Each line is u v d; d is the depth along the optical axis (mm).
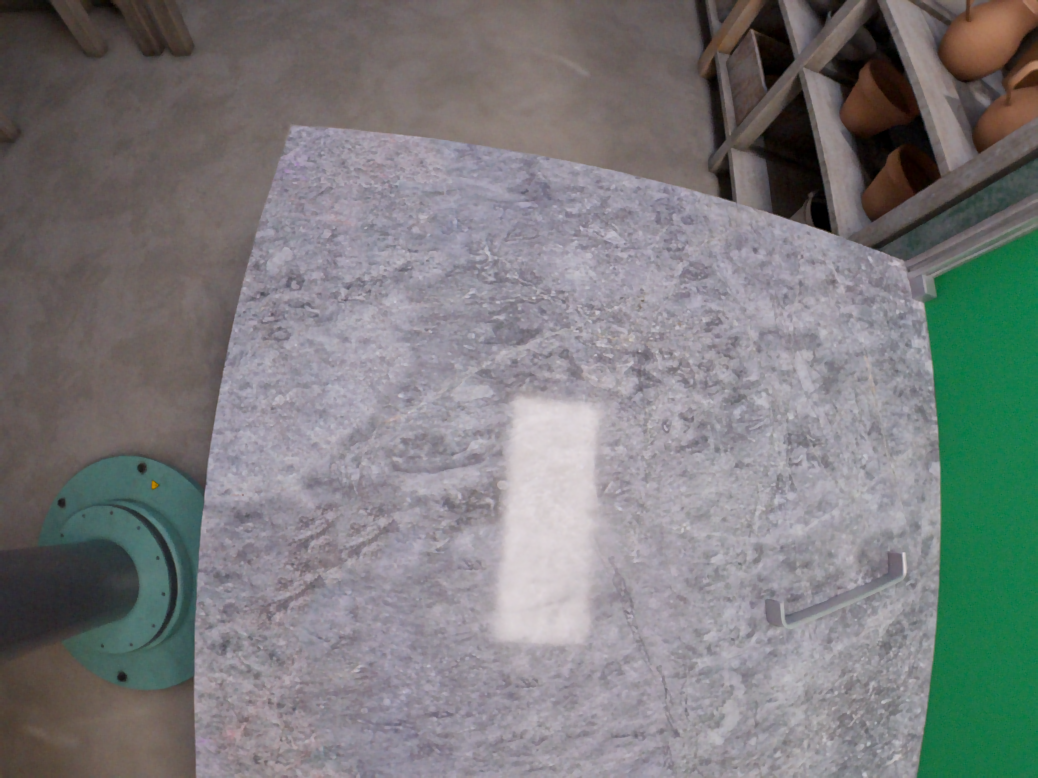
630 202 517
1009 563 424
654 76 1513
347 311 435
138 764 838
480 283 465
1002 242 459
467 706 390
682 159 1454
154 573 834
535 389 456
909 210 701
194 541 946
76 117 1088
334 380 422
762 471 488
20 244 995
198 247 1109
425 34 1368
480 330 456
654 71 1518
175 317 1067
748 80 1286
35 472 916
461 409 439
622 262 499
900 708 473
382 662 384
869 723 461
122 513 840
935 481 542
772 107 1144
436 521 417
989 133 606
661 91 1503
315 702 365
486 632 407
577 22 1502
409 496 417
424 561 409
